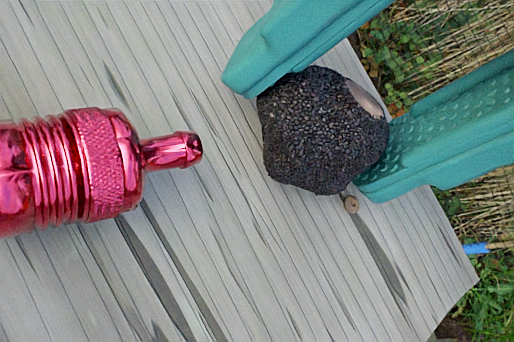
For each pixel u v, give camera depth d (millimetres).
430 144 157
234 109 181
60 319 136
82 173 122
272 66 150
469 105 158
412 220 208
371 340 182
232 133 178
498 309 1249
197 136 148
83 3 165
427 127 168
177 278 154
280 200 180
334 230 189
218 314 158
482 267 1313
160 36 175
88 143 123
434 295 203
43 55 154
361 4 128
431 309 200
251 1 198
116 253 148
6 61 148
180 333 150
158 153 141
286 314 169
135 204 135
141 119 164
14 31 152
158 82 170
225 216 168
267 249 172
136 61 168
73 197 122
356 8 129
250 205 173
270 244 173
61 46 158
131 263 149
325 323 174
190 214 164
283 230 177
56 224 127
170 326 149
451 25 1477
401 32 1352
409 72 1294
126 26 170
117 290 145
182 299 153
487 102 151
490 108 148
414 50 1369
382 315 189
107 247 147
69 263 141
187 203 164
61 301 137
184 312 152
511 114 139
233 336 158
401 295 196
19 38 152
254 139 182
